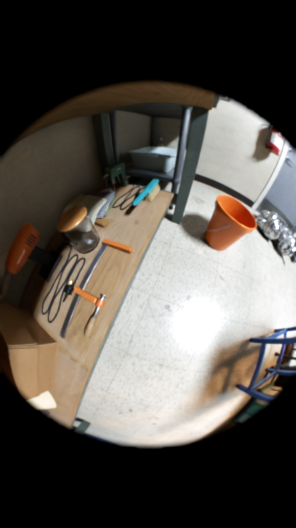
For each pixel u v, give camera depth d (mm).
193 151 281
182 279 553
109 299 298
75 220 244
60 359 196
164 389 309
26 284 293
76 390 146
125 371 356
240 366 318
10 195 115
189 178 409
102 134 264
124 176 480
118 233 394
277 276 555
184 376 341
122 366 367
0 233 132
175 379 336
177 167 464
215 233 536
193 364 370
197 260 599
